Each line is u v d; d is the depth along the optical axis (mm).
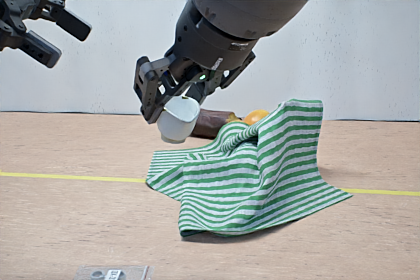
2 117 1361
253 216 777
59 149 1125
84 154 1091
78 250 745
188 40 486
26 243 770
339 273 667
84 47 1301
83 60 1314
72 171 1011
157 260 713
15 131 1251
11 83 1384
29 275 693
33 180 979
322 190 884
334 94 1206
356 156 1017
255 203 776
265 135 803
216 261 704
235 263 698
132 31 1260
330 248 721
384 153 1025
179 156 1054
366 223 780
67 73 1345
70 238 777
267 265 691
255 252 721
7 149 1139
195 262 704
